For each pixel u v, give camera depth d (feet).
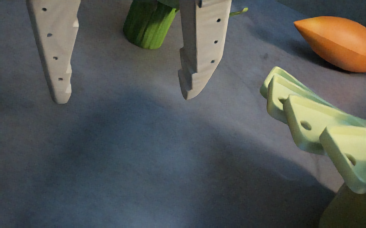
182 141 0.827
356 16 1.694
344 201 0.736
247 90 1.057
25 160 0.635
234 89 1.036
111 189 0.671
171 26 1.124
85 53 0.892
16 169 0.615
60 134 0.706
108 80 0.863
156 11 0.953
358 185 0.470
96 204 0.637
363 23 1.709
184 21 0.567
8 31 0.831
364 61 1.327
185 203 0.716
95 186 0.661
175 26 1.133
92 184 0.661
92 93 0.814
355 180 0.470
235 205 0.761
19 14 0.886
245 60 1.160
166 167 0.759
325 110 0.626
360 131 0.553
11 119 0.679
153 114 0.848
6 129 0.660
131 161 0.734
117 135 0.764
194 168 0.787
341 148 0.518
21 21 0.872
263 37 1.309
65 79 0.505
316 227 0.802
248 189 0.806
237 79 1.074
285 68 1.225
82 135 0.727
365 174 0.498
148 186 0.709
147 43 0.991
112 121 0.784
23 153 0.642
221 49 0.573
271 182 0.847
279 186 0.848
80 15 0.983
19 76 0.758
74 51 0.881
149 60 0.974
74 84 0.810
